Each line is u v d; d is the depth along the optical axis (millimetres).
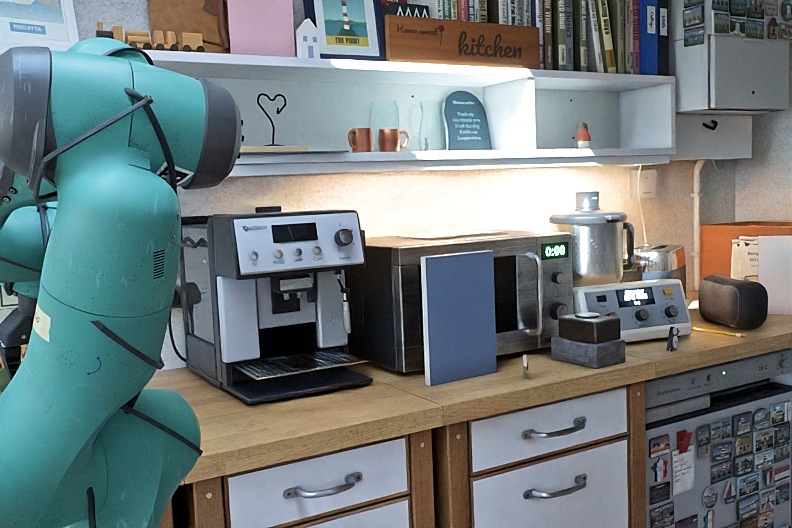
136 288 644
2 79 629
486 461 1498
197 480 1197
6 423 673
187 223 1744
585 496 1636
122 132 660
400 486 1403
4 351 1126
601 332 1648
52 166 645
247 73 1771
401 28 1834
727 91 2288
